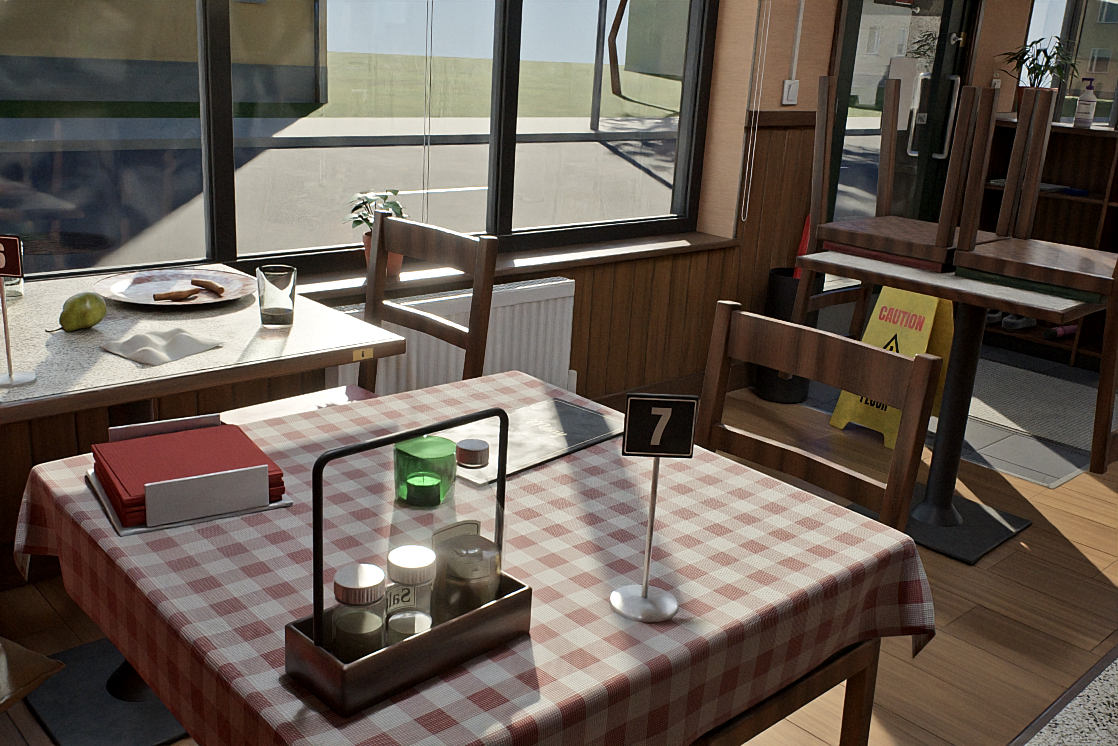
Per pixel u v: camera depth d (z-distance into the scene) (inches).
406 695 33.34
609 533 45.29
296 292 105.94
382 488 48.32
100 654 84.25
